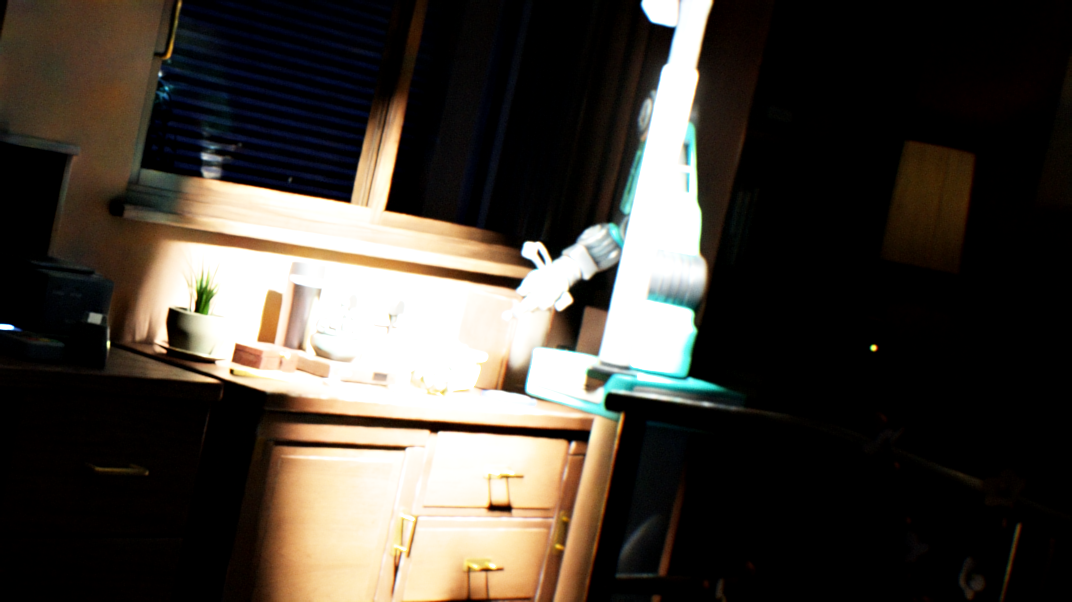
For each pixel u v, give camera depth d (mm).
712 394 3520
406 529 3837
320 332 3865
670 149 3419
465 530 3962
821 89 4941
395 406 3707
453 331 4483
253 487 3515
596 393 3466
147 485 3070
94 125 3642
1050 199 5226
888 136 5075
